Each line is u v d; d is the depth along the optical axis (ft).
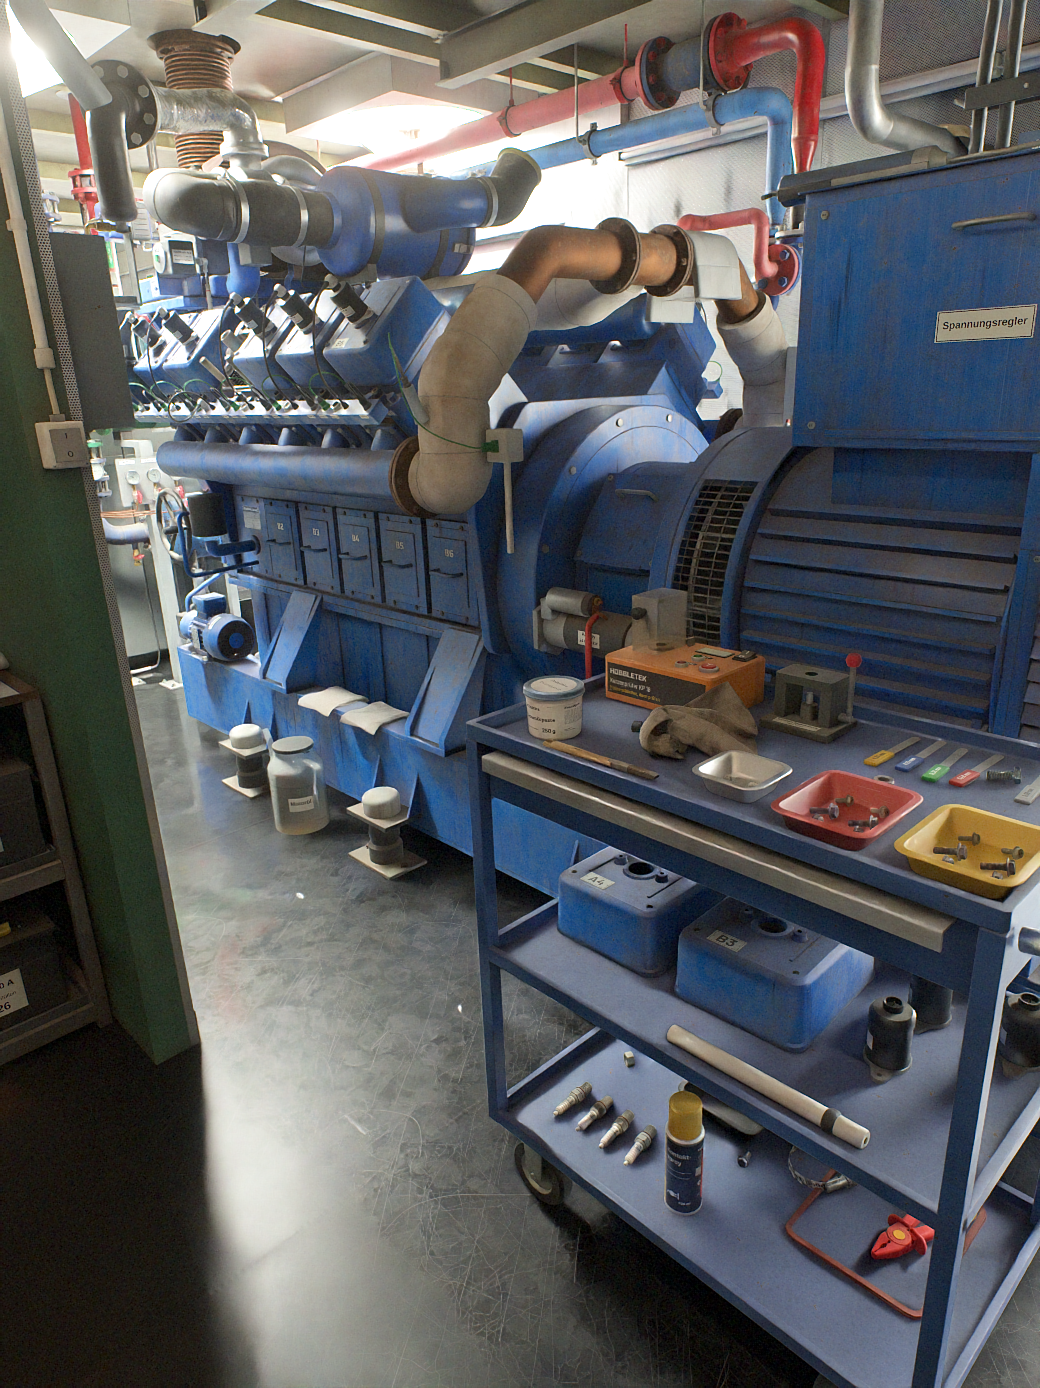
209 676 11.858
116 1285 4.972
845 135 10.881
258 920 8.337
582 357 10.091
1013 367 5.032
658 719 4.114
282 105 13.800
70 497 5.383
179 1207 5.433
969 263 5.056
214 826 10.170
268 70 12.332
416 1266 5.012
